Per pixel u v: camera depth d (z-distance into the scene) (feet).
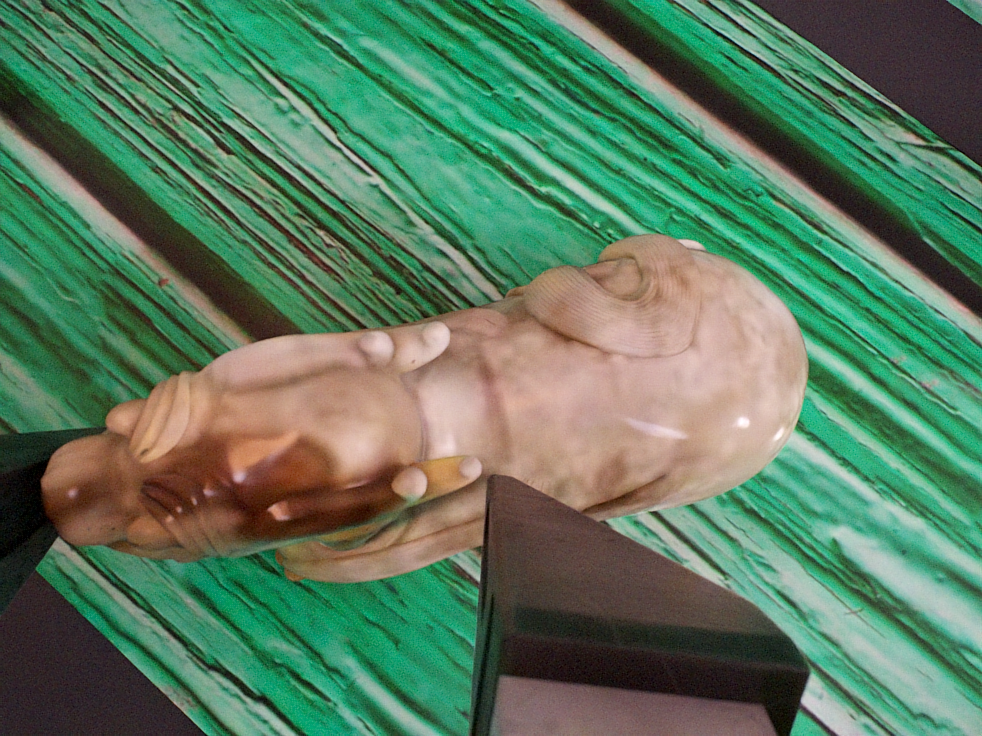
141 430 0.287
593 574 0.237
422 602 0.551
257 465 0.284
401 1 0.635
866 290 0.582
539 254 0.594
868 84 0.611
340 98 0.621
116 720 0.542
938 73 0.611
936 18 0.619
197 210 0.607
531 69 0.621
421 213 0.602
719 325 0.406
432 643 0.546
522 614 0.197
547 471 0.399
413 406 0.333
